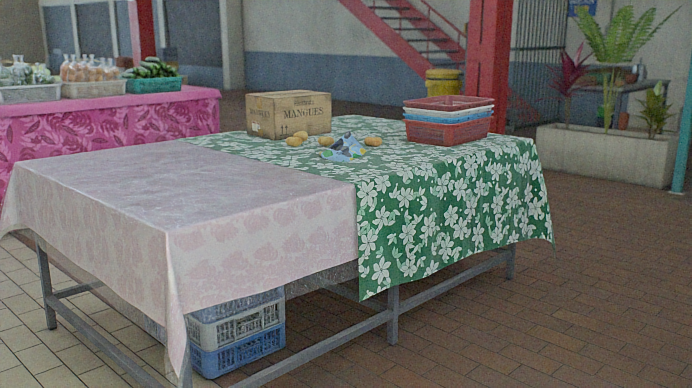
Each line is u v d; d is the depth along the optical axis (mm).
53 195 2282
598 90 6122
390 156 2675
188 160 2594
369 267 2308
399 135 3214
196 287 1769
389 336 2612
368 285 2319
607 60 5407
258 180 2249
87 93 4241
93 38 18850
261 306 2453
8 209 2581
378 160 2592
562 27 8410
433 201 2549
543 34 8073
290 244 2017
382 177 2302
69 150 4170
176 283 1672
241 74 14077
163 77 4672
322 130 3241
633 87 6129
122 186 2159
